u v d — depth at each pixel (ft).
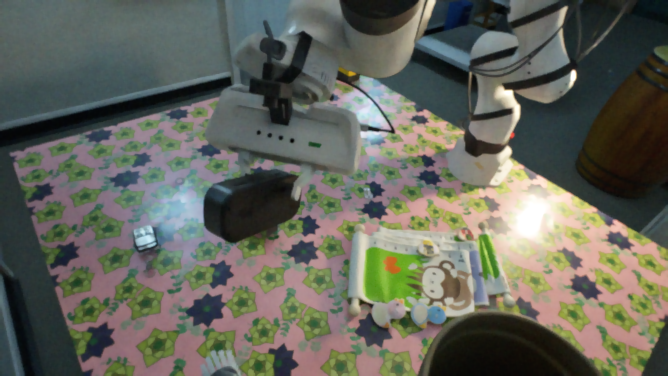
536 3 2.309
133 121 3.618
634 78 7.440
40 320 4.988
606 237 3.074
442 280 2.536
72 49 7.424
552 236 3.018
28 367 4.452
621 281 2.737
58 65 7.424
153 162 3.195
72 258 2.407
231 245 2.617
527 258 2.811
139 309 2.196
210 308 2.247
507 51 2.708
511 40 2.758
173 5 8.186
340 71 4.723
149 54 8.448
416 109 4.389
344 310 2.329
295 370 2.028
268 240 2.685
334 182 3.243
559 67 2.515
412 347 2.194
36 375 4.465
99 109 8.409
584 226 3.148
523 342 1.687
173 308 2.223
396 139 3.859
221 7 8.914
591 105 11.878
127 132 3.476
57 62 7.385
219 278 2.408
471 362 1.819
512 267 2.730
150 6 7.899
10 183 6.788
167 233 2.638
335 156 1.384
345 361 2.092
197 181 3.073
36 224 2.580
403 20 1.251
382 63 1.506
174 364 1.987
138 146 3.337
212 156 3.339
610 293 2.644
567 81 2.550
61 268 2.345
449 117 10.332
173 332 2.115
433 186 3.342
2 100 7.154
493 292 2.485
